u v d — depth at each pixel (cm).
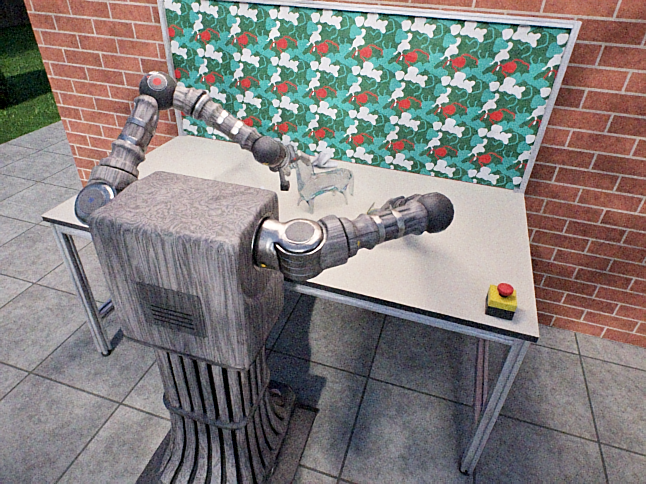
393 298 120.0
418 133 176.5
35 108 454.9
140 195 89.8
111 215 83.6
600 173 169.4
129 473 149.0
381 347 199.6
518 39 148.3
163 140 226.5
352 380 184.0
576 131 164.1
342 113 182.3
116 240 84.0
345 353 196.0
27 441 157.1
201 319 89.3
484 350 171.3
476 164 175.7
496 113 163.1
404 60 163.4
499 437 164.8
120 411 168.3
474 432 142.2
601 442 164.5
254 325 92.8
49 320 206.4
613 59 148.7
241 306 84.8
